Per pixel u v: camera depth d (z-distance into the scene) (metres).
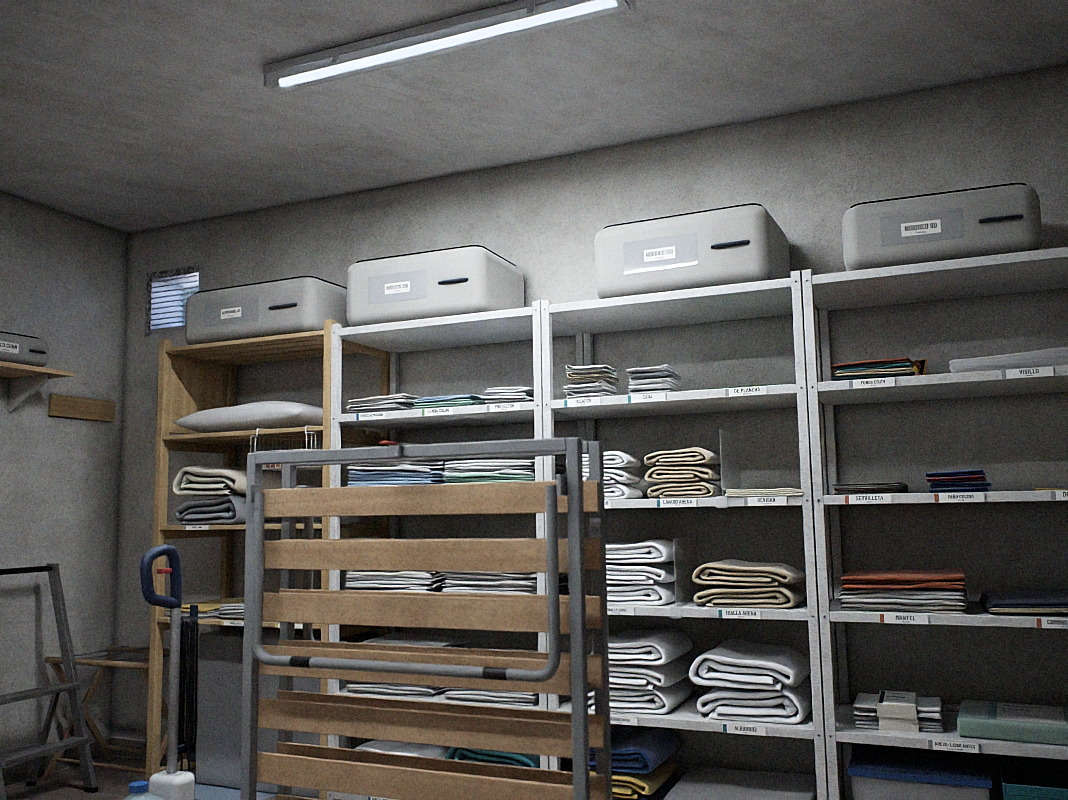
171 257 4.624
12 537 4.065
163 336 4.593
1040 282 2.933
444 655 1.836
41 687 3.843
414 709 1.947
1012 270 2.773
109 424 4.577
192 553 4.380
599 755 1.786
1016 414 3.042
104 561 4.500
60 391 4.333
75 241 4.461
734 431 3.408
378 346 3.865
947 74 3.147
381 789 1.862
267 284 3.815
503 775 1.852
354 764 1.893
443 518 3.859
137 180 4.010
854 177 3.326
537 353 3.262
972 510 3.066
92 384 4.500
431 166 3.906
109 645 4.496
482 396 3.471
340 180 4.053
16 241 4.172
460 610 1.831
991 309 3.103
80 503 4.395
